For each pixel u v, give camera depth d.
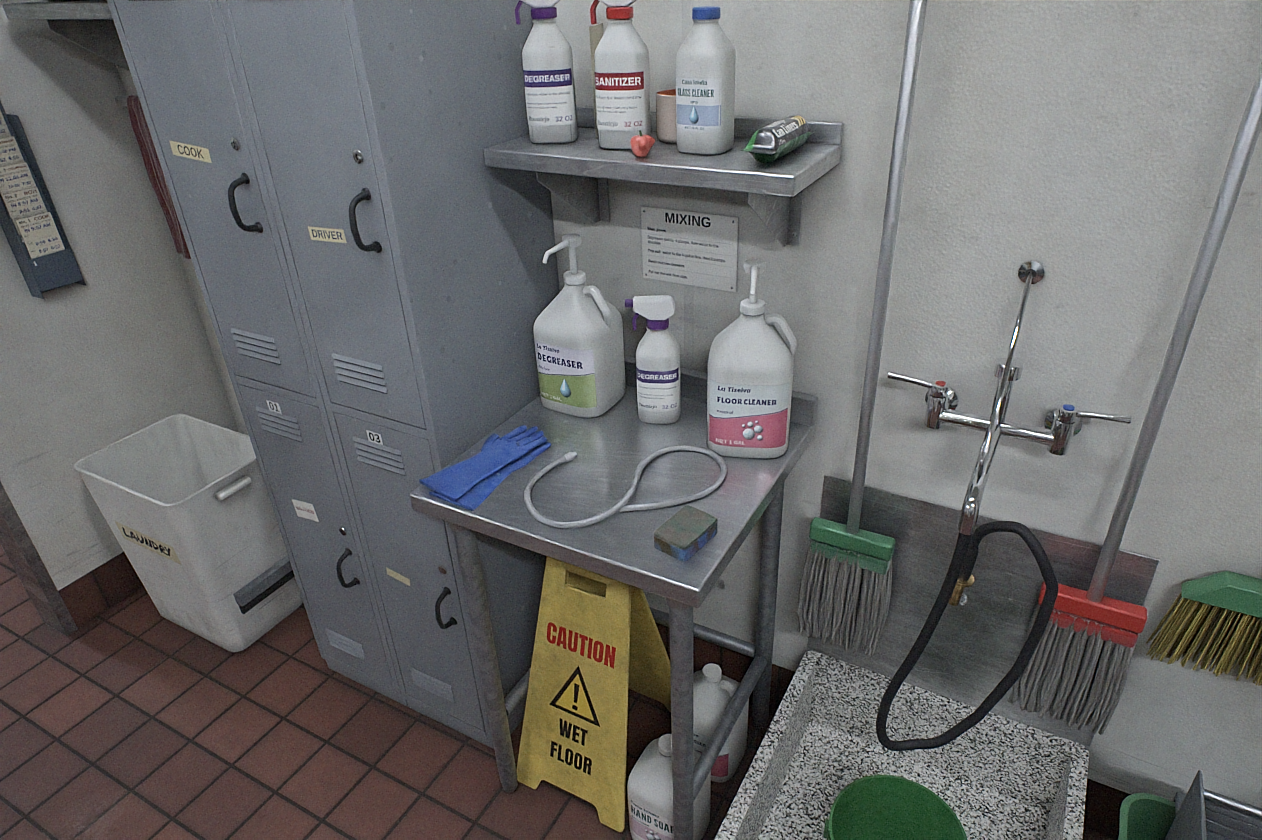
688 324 1.678
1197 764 1.575
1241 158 1.048
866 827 1.658
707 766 1.649
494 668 1.693
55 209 2.083
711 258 1.576
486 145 1.481
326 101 1.274
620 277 1.707
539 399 1.745
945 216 1.334
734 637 1.954
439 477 1.467
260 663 2.285
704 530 1.279
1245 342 1.210
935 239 1.359
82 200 2.188
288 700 2.166
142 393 2.450
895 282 1.426
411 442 1.576
